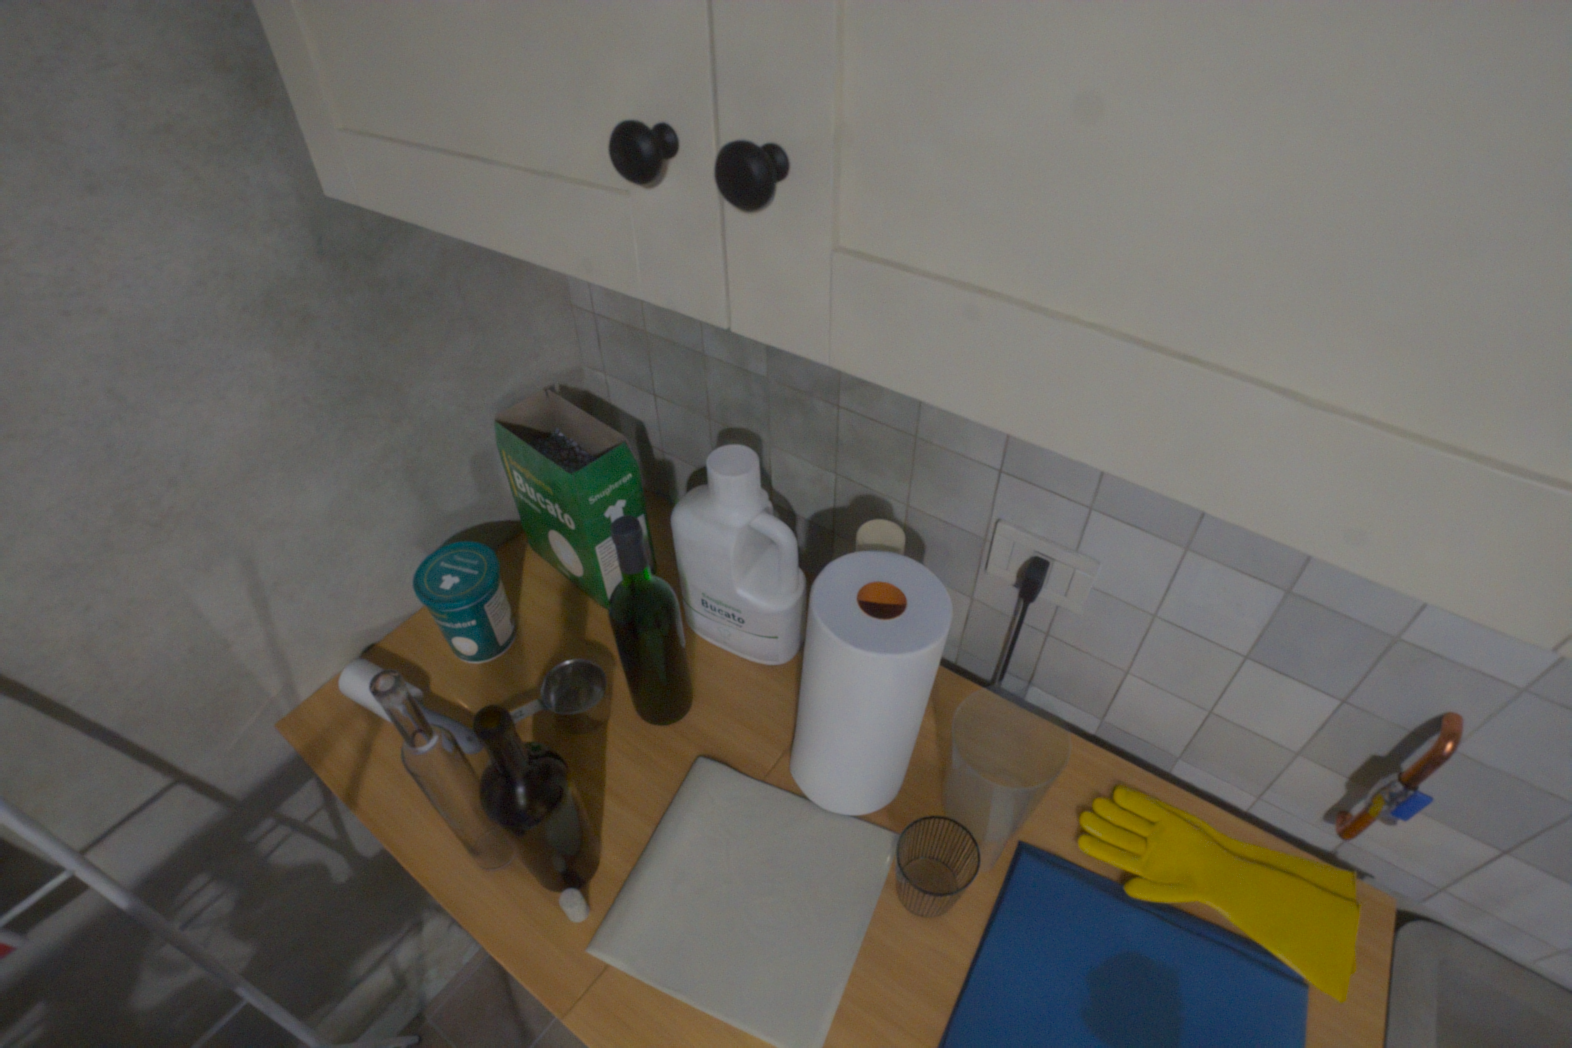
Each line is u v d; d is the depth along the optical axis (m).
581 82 0.431
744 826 0.833
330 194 0.678
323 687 0.971
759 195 0.359
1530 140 0.213
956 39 0.298
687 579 0.958
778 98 0.354
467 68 0.480
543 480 0.969
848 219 0.382
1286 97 0.242
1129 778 0.862
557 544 1.057
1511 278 0.232
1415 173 0.233
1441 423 0.268
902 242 0.371
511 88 0.467
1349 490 0.297
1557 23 0.198
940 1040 0.670
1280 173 0.257
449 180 0.551
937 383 0.398
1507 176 0.220
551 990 0.708
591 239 0.495
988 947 0.728
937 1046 0.667
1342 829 0.740
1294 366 0.291
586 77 0.426
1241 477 0.324
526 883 0.788
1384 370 0.271
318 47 0.569
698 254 0.446
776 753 0.903
